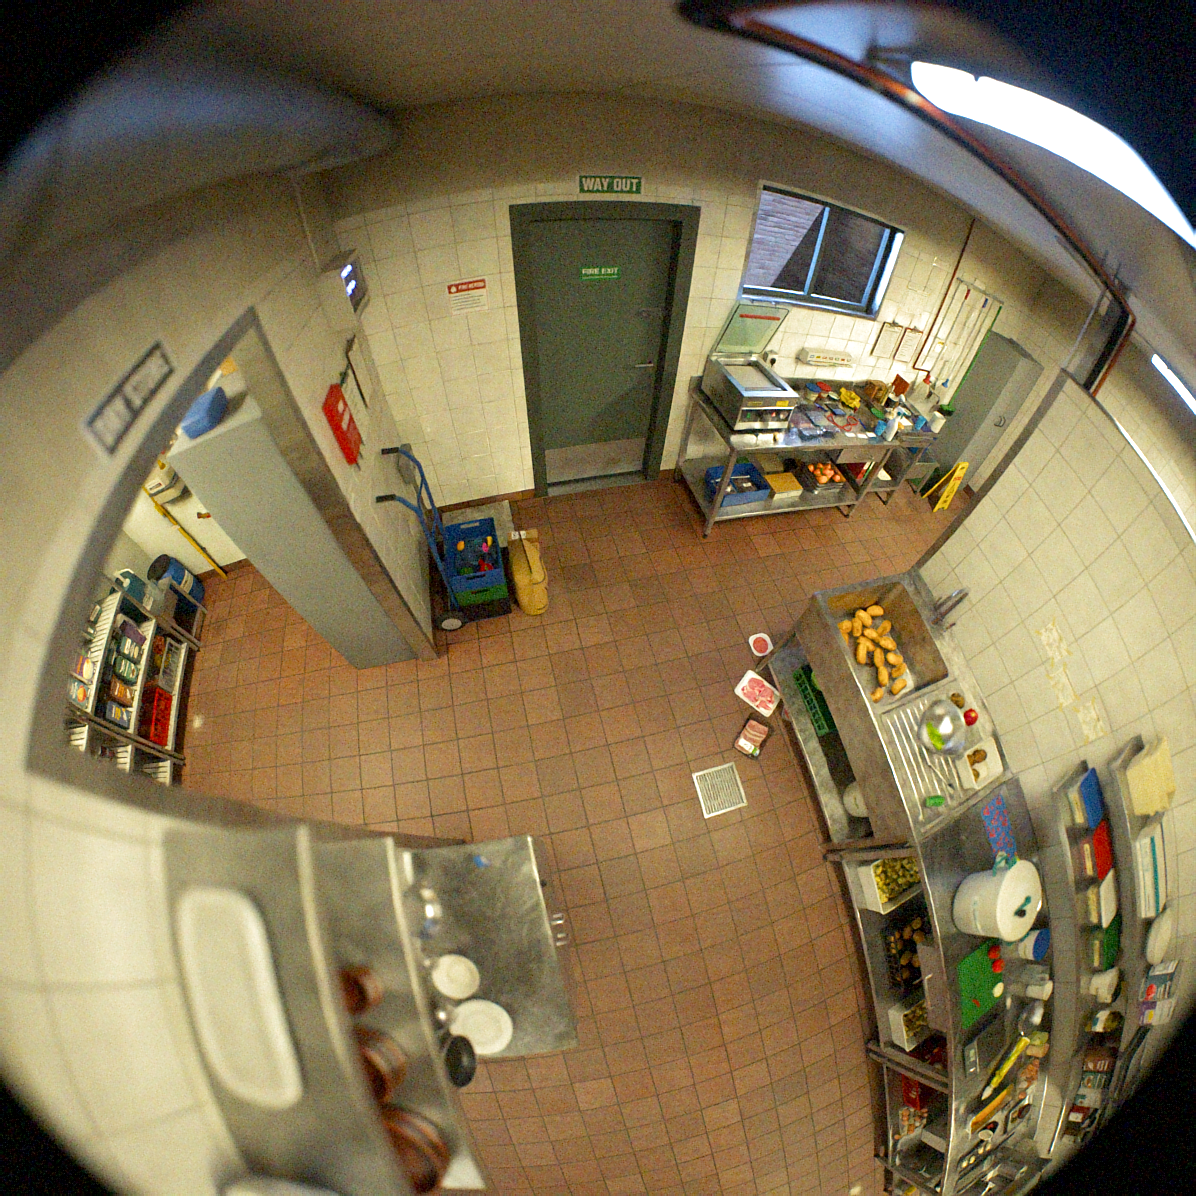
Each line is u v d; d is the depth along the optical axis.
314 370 1.210
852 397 2.622
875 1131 0.916
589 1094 1.369
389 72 0.398
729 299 2.059
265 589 2.907
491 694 2.502
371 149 0.708
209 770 2.203
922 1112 0.794
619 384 2.640
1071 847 0.724
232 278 0.643
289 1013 0.304
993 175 0.343
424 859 1.267
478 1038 0.942
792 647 2.621
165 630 2.369
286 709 2.437
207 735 2.319
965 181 0.577
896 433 2.459
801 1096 1.222
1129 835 0.461
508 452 2.827
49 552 0.275
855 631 1.945
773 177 1.343
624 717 2.427
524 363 2.262
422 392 2.265
